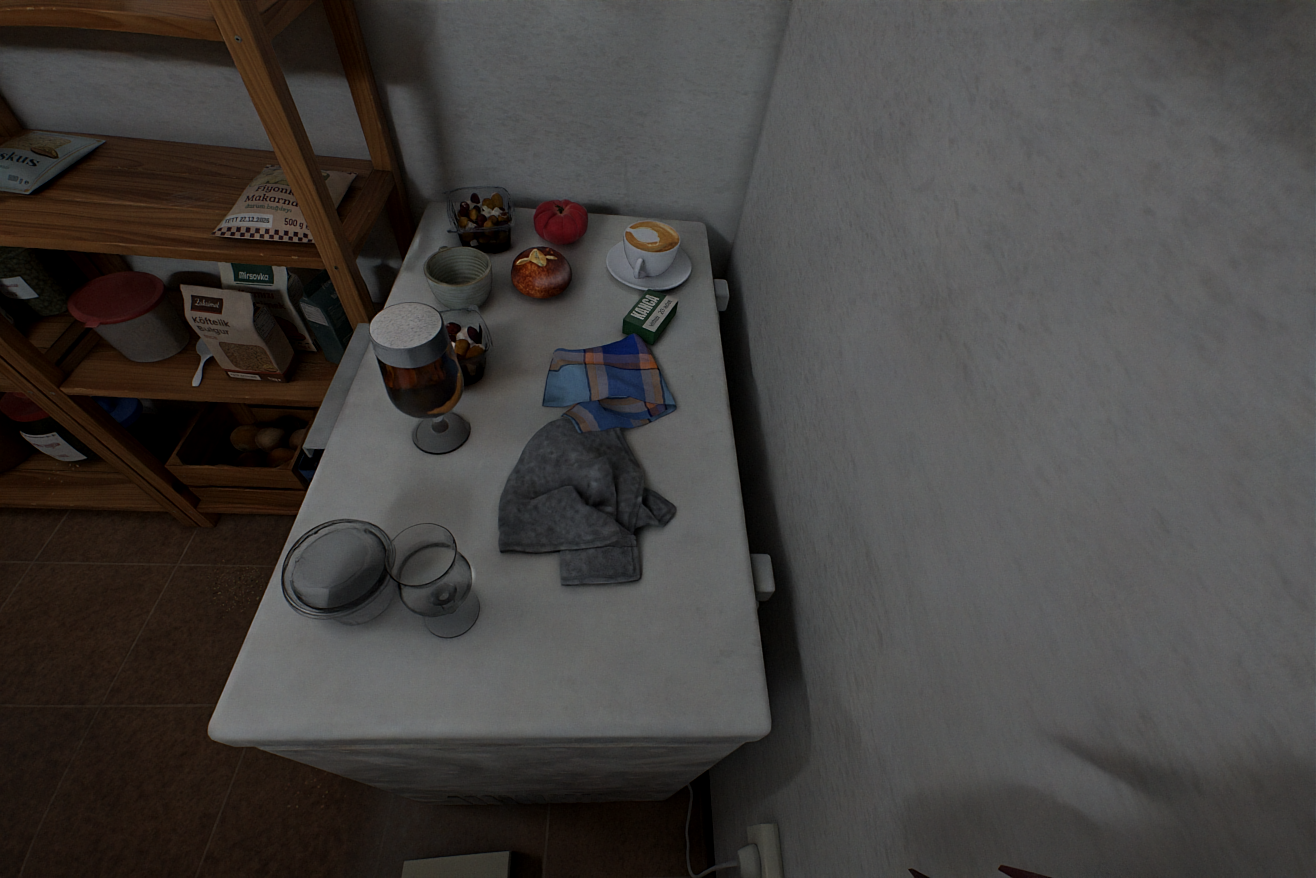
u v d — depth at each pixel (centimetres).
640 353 83.7
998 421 36.4
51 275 112.5
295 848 111.5
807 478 70.1
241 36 61.5
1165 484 25.5
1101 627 28.4
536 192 109.2
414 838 114.2
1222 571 23.1
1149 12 27.4
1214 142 24.2
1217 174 24.0
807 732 66.3
